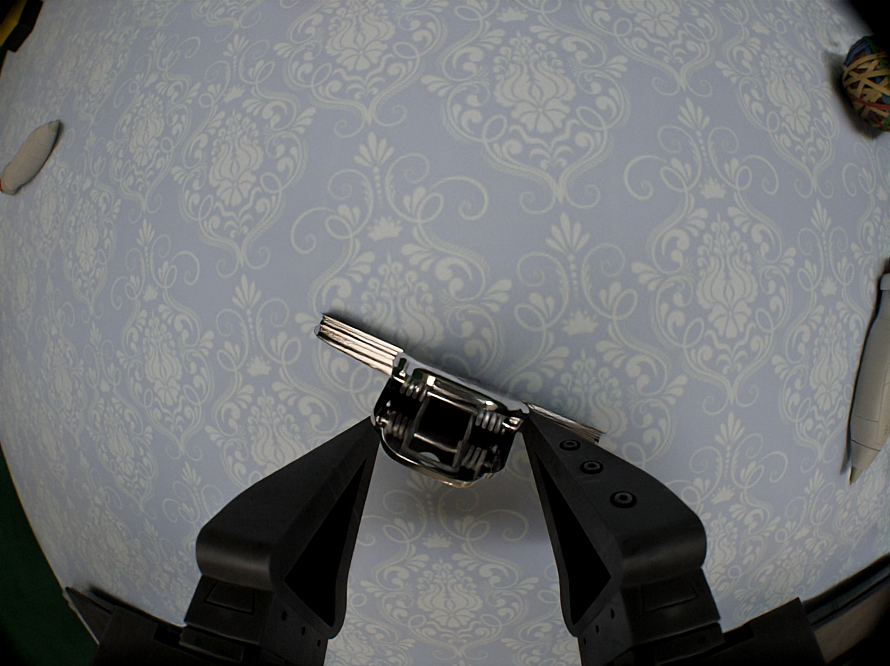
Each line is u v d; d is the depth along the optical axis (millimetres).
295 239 176
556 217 156
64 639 269
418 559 186
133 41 181
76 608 257
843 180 121
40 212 216
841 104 112
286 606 62
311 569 90
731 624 161
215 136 177
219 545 61
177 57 176
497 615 184
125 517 231
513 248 161
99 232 201
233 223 181
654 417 158
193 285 189
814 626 119
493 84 152
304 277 177
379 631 199
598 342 159
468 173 160
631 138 145
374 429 127
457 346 169
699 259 147
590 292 157
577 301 159
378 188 167
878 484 131
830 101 114
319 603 85
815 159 124
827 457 141
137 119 186
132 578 247
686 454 157
